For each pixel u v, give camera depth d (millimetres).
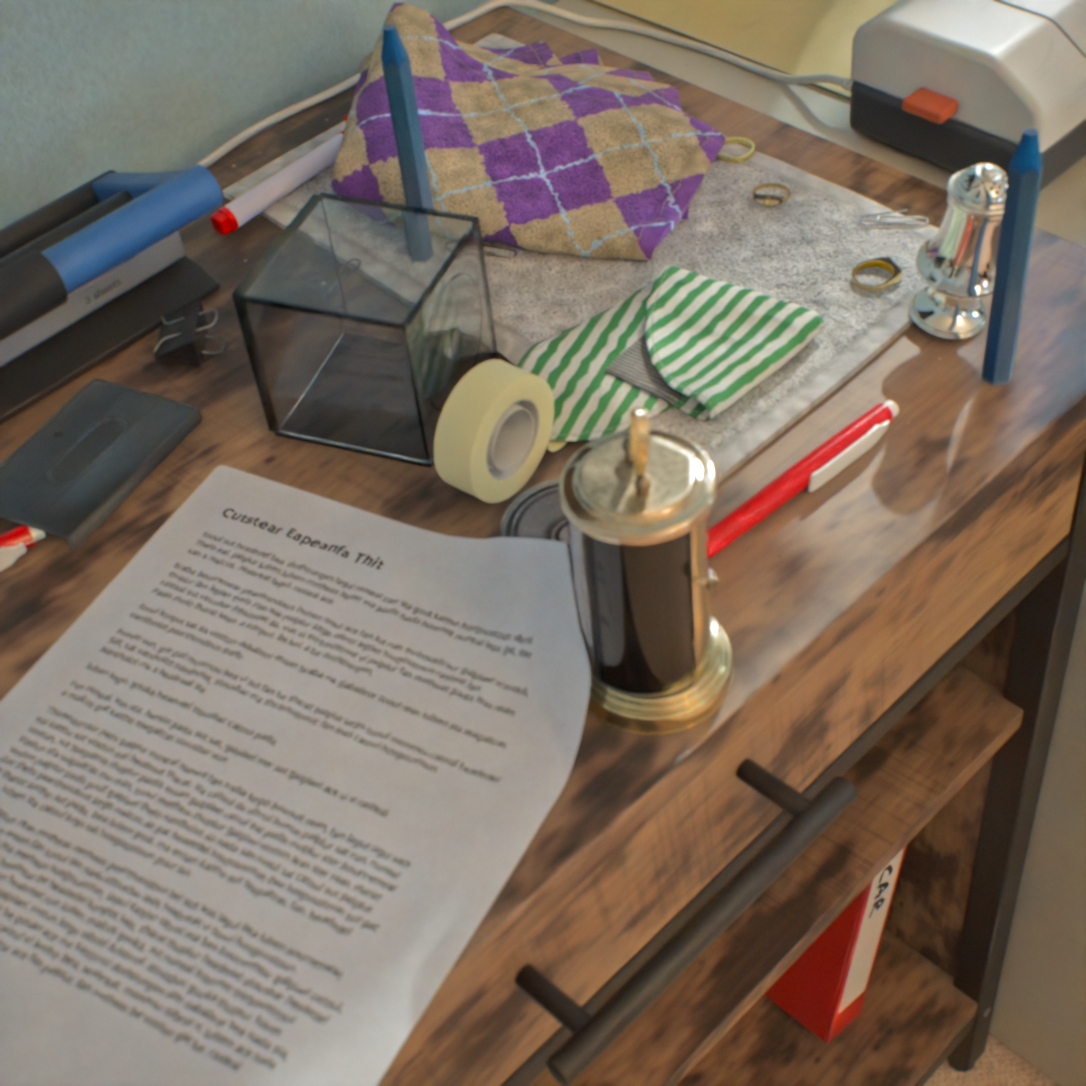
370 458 706
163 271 799
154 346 774
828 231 786
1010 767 992
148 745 605
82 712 619
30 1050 522
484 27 962
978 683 967
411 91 733
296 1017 522
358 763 591
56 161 841
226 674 626
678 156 802
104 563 675
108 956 544
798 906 873
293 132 898
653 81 869
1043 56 798
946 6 825
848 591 630
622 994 604
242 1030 521
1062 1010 1187
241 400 741
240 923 548
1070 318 732
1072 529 838
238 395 744
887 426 686
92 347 766
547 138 807
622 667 575
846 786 660
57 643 645
